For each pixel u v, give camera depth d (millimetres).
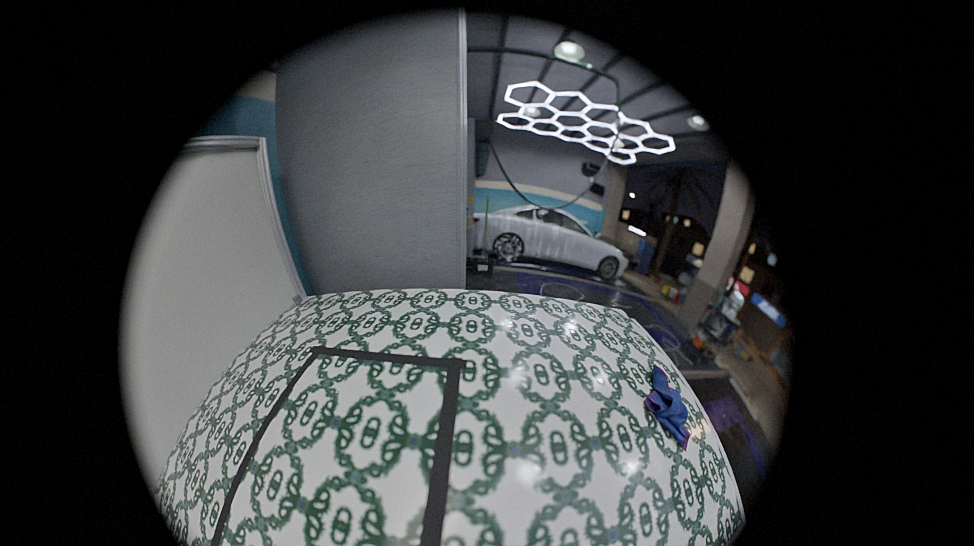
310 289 1025
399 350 310
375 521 116
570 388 240
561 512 118
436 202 458
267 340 345
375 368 277
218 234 154
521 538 105
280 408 201
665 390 197
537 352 303
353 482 145
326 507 116
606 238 4789
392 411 219
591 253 3071
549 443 181
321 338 342
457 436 195
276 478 122
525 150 3427
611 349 306
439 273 637
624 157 2283
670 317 2232
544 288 2550
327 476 144
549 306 439
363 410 217
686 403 172
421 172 389
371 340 333
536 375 263
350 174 374
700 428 123
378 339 335
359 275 660
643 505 90
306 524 94
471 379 261
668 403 170
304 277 944
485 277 2819
